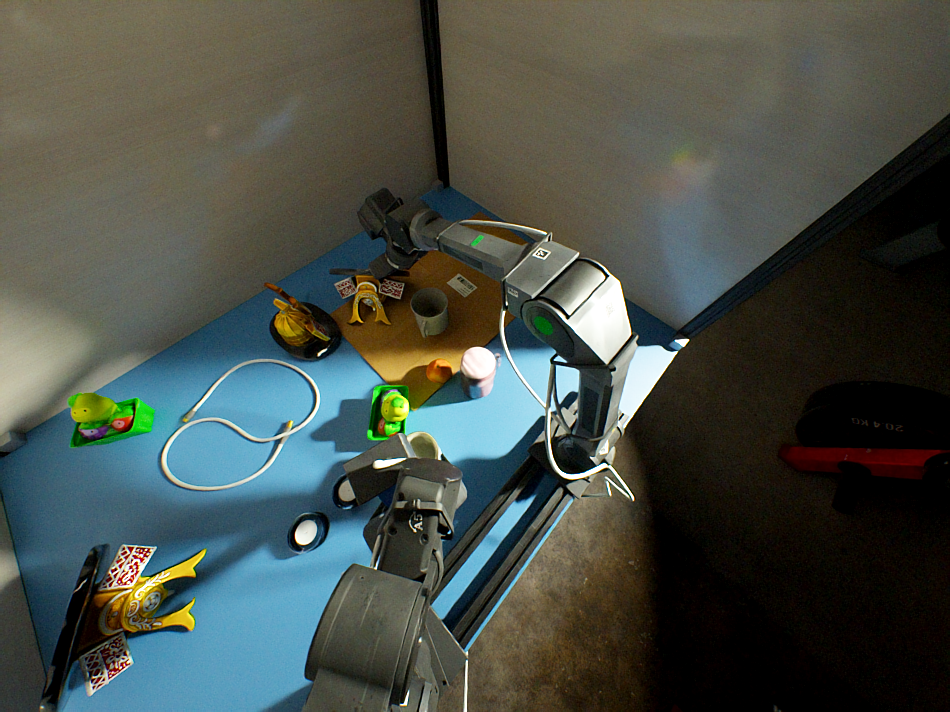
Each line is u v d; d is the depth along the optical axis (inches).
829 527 48.56
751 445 54.69
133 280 23.50
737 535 47.87
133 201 20.80
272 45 20.97
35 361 22.29
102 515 21.83
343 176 30.55
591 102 22.48
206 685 17.72
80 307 22.23
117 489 22.66
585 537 47.49
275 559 20.70
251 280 30.35
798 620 42.93
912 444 40.94
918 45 12.55
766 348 64.60
